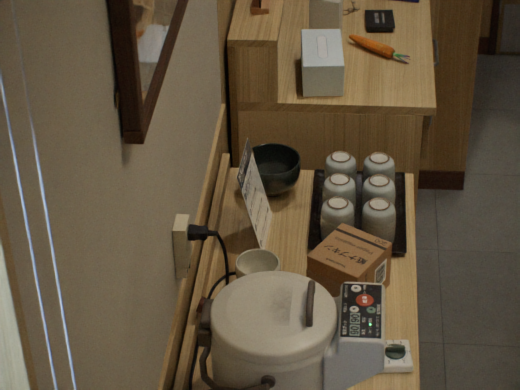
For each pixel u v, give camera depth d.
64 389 1.328
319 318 1.877
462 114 3.898
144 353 1.829
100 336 1.507
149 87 1.679
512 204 4.000
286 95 2.796
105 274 1.524
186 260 2.089
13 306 1.090
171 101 2.001
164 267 1.990
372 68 2.893
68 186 1.313
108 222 1.531
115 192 1.568
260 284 1.947
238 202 2.596
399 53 2.952
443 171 4.036
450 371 3.348
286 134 2.820
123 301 1.648
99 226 1.478
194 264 2.348
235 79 2.742
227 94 2.816
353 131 2.797
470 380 3.316
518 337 3.457
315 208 2.559
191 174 2.270
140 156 1.737
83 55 1.362
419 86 2.815
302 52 2.795
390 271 2.386
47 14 1.201
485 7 4.745
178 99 2.076
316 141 2.824
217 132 2.614
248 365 1.846
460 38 3.730
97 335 1.489
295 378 1.856
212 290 2.342
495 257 3.767
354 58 2.937
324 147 2.832
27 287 1.164
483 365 3.364
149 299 1.856
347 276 2.219
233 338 1.850
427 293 3.630
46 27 1.199
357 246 2.280
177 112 2.070
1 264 1.060
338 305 1.946
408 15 3.122
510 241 3.833
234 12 2.791
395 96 2.780
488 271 3.710
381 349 1.834
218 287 2.358
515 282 3.662
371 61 2.922
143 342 1.817
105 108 1.489
